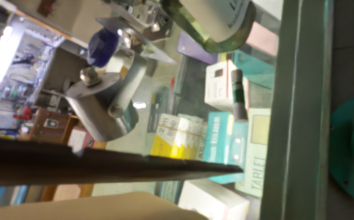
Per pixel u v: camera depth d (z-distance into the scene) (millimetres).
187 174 106
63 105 3420
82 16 1446
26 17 1190
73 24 1397
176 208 163
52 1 1279
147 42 202
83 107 199
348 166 726
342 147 754
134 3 265
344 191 745
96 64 429
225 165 124
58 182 84
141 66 212
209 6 133
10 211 115
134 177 94
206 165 104
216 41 171
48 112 2123
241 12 154
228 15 145
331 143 782
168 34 280
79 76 3621
